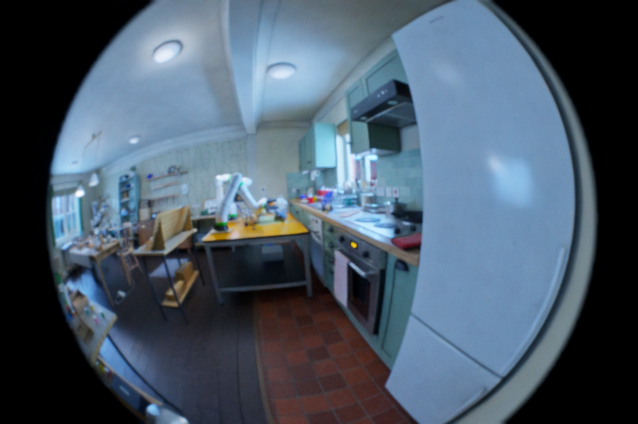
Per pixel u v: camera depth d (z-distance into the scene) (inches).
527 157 7.28
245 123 118.82
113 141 58.42
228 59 49.29
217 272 104.39
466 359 12.56
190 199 140.91
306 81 84.83
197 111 93.02
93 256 26.89
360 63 65.16
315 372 39.45
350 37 45.30
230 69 57.85
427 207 22.58
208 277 96.42
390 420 18.22
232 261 99.15
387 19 29.85
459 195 17.23
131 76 19.19
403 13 23.59
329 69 72.63
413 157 55.96
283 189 163.61
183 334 45.31
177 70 40.52
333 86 92.31
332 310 70.85
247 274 83.68
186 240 129.12
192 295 74.29
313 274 104.89
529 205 8.02
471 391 7.97
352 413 23.38
